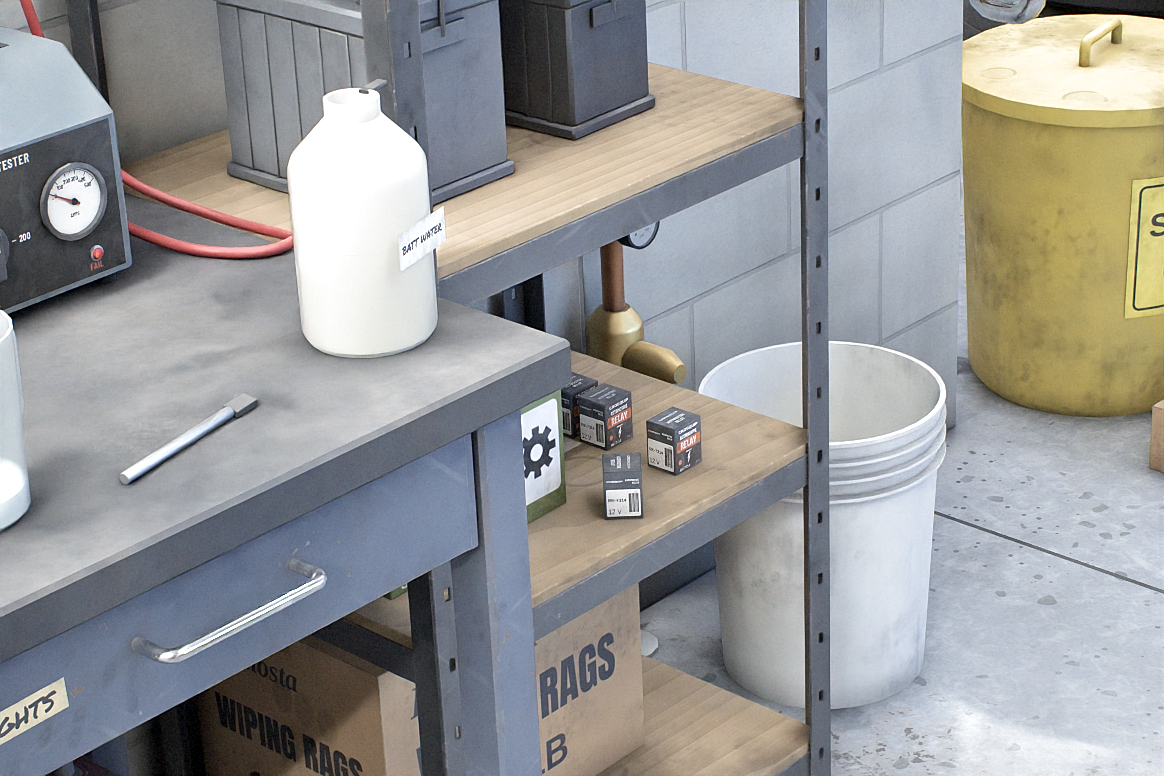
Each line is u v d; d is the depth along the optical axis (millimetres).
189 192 2587
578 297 3276
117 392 2070
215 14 2732
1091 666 3360
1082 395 3984
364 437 1980
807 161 2746
